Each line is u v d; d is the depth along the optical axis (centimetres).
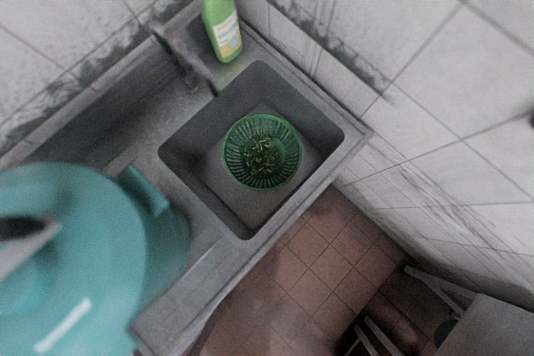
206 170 92.2
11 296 29.4
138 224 36.0
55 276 32.2
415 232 107.8
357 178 110.0
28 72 45.7
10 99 46.6
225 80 71.3
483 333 77.3
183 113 69.3
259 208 90.0
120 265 33.8
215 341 131.6
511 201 52.4
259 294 136.4
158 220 44.3
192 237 63.1
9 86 45.0
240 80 74.9
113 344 33.2
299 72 71.6
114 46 54.4
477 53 35.5
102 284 32.8
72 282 32.5
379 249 142.1
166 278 46.4
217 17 56.3
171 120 68.8
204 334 91.4
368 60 51.9
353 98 66.2
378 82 54.7
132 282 34.1
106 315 32.6
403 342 133.3
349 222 144.7
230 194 90.7
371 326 123.4
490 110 40.5
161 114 69.1
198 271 61.6
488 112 41.1
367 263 140.6
